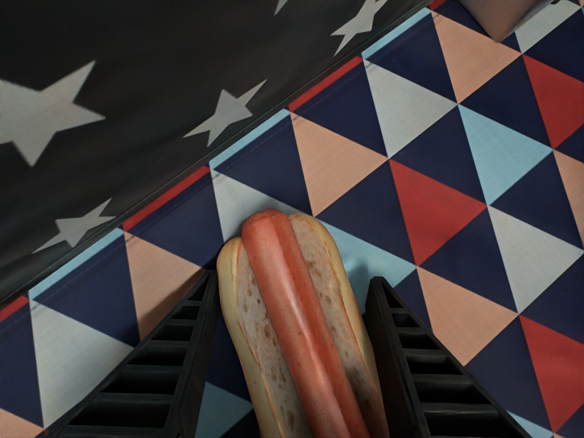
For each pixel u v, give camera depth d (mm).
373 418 139
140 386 110
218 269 138
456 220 180
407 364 112
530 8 171
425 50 193
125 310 162
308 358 130
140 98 101
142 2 75
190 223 170
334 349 136
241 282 135
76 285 162
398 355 115
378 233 176
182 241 169
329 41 152
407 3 175
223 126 152
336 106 184
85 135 98
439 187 182
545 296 178
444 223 179
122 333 161
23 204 106
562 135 192
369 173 180
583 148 191
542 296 178
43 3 62
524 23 198
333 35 150
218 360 162
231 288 133
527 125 191
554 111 193
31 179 99
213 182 174
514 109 192
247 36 110
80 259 164
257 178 176
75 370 157
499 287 177
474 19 198
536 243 182
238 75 126
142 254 166
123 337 160
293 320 131
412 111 187
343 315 139
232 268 133
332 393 130
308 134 181
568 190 187
